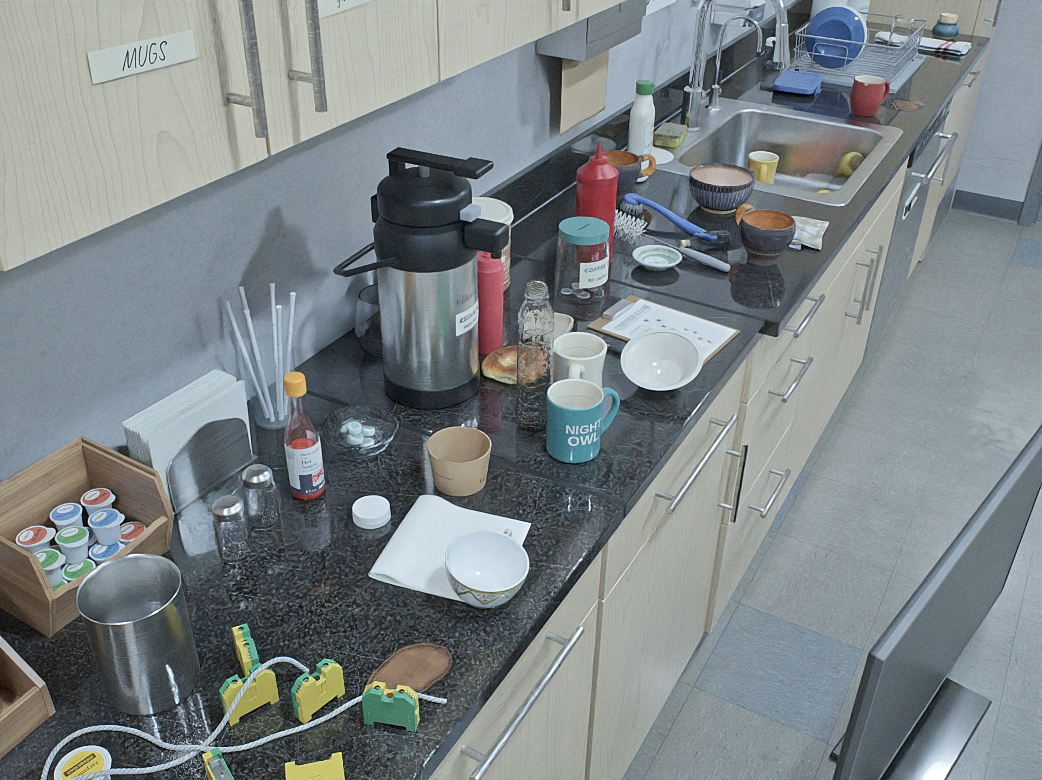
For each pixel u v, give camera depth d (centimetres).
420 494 139.9
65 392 127.9
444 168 140.3
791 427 245.2
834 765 211.7
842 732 218.8
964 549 176.9
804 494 287.5
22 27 73.4
